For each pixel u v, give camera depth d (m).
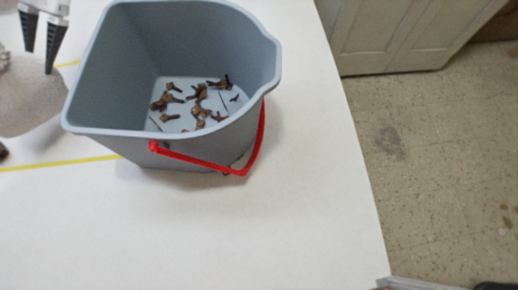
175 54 0.665
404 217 1.299
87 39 0.821
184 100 0.725
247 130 0.535
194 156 0.522
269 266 0.579
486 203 1.310
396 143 1.443
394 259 1.227
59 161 0.671
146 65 0.688
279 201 0.630
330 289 0.558
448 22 1.198
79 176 0.656
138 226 0.612
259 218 0.617
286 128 0.696
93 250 0.590
